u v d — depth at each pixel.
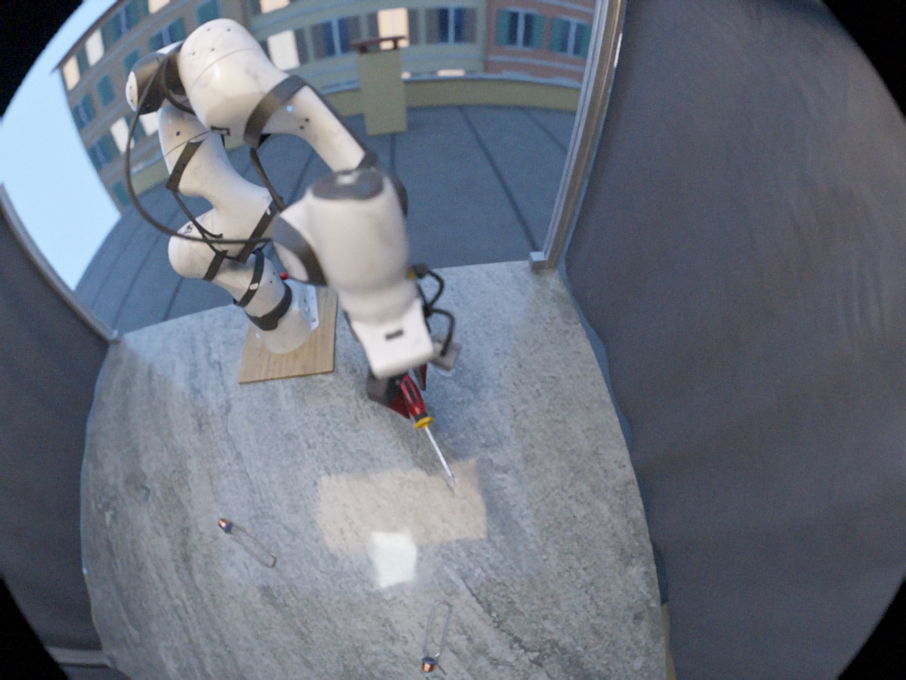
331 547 0.506
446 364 0.366
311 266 0.287
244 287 0.528
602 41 0.331
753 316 0.284
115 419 0.594
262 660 0.343
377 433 0.632
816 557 0.125
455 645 0.410
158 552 0.427
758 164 0.212
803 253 0.183
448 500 0.564
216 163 0.360
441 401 0.670
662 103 0.323
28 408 0.269
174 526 0.475
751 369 0.296
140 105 0.144
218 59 0.169
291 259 0.294
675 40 0.222
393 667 0.378
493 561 0.501
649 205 0.454
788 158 0.159
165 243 2.401
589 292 0.737
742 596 0.236
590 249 0.683
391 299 0.307
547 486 0.575
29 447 0.240
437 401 0.670
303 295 0.750
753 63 0.134
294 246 0.276
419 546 0.516
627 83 0.391
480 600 0.460
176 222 2.605
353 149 0.323
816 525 0.141
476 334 0.757
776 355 0.250
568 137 3.357
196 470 0.558
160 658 0.242
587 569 0.481
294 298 0.686
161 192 3.245
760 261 0.250
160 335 0.760
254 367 0.695
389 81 2.695
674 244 0.437
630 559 0.482
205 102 0.194
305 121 0.289
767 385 0.260
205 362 0.711
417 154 2.923
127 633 0.238
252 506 0.533
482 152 2.952
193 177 0.339
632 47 0.327
